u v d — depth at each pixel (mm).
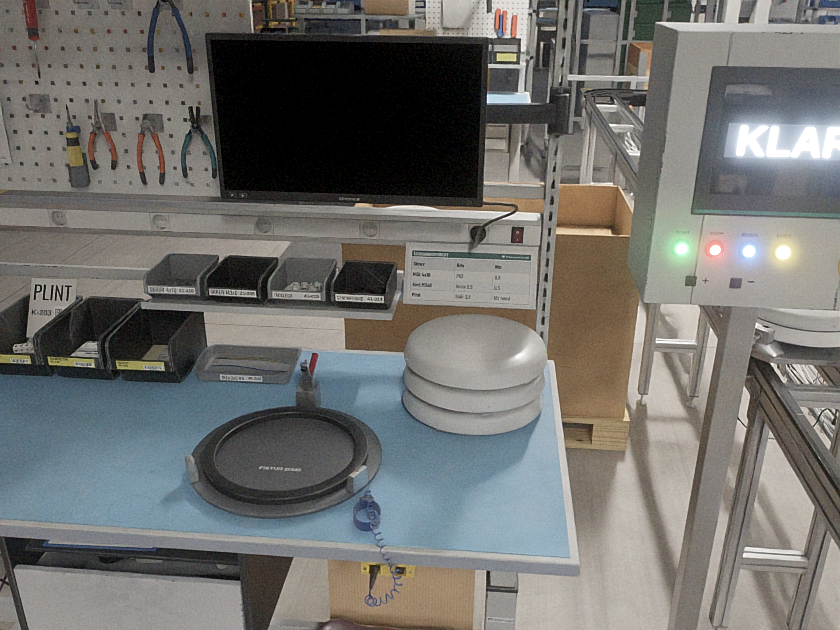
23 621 1567
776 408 1901
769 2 6449
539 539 1341
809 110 1217
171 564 1771
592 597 2519
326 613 2448
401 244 1877
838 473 1614
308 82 1539
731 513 2205
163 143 1836
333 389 1812
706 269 1340
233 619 1512
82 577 1505
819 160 1246
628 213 3311
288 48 1516
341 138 1577
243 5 1697
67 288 1969
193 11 1711
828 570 2641
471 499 1441
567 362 3171
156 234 1925
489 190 1823
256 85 1550
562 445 1610
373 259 3071
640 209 1438
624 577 2603
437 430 1652
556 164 1769
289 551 1333
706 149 1256
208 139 1783
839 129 1224
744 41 1192
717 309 2427
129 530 1357
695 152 1264
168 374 1808
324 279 1779
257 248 5608
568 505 1430
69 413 1706
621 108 5948
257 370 1886
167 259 1918
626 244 2953
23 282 4973
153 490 1458
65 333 1868
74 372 1833
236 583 1484
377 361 1942
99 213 1917
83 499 1432
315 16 6000
